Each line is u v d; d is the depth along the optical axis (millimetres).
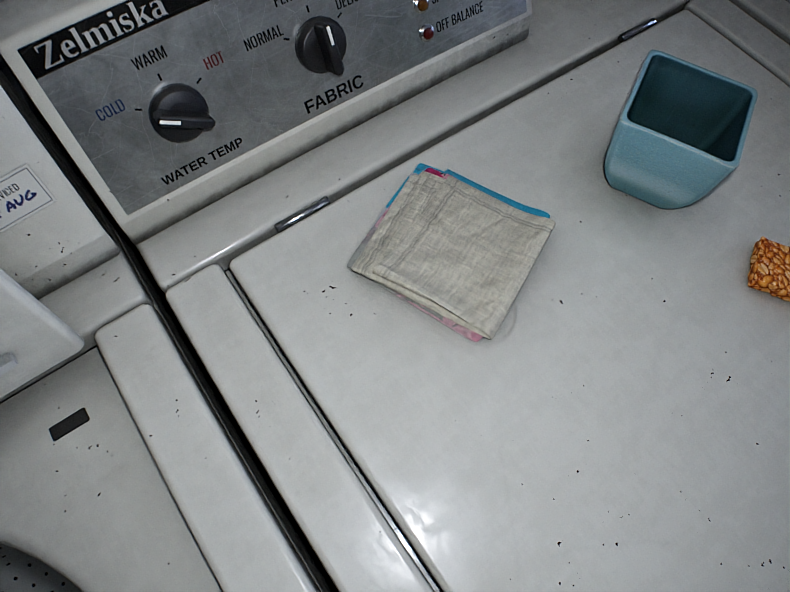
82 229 409
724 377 404
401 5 452
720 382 402
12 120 348
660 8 580
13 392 418
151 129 398
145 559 373
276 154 468
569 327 421
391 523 384
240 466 379
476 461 378
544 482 372
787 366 407
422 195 458
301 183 477
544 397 398
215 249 449
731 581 345
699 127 454
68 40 342
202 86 402
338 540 356
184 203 447
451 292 415
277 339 418
